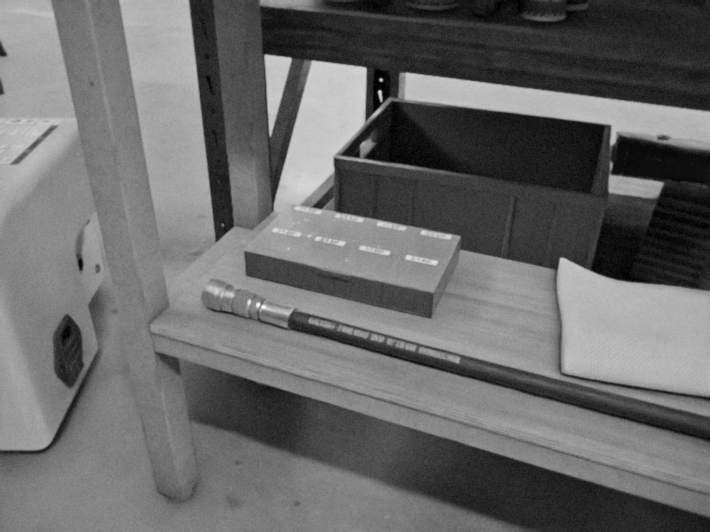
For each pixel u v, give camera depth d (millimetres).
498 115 1192
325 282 746
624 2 878
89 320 1054
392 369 650
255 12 774
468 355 669
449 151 1257
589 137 1160
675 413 577
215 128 946
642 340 644
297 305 737
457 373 646
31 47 2756
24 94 2250
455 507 872
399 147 1287
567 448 575
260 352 669
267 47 853
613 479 575
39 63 2562
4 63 2556
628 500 885
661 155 1212
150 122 2042
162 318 714
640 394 625
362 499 881
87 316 1046
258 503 874
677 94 703
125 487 892
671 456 561
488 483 906
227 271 793
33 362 869
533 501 882
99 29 552
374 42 796
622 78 713
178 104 2184
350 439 970
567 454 581
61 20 553
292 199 1616
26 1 3531
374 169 1001
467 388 628
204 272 813
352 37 804
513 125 1193
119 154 608
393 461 936
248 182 867
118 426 985
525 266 812
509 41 737
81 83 578
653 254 1049
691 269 1021
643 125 2079
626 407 588
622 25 765
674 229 1065
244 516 856
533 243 985
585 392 600
